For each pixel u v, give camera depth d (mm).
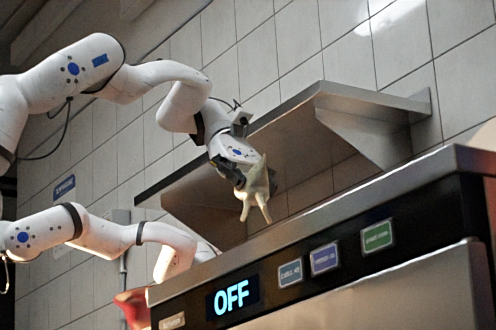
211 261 1689
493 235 1254
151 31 3743
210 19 3390
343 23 2786
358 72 2703
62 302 4057
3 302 5516
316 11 2898
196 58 3432
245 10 3215
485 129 2298
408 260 1324
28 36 4642
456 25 2421
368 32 2691
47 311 4166
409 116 2443
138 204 2937
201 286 1721
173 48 3576
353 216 1407
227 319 1636
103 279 3784
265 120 2452
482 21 2352
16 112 1963
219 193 2884
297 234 1503
